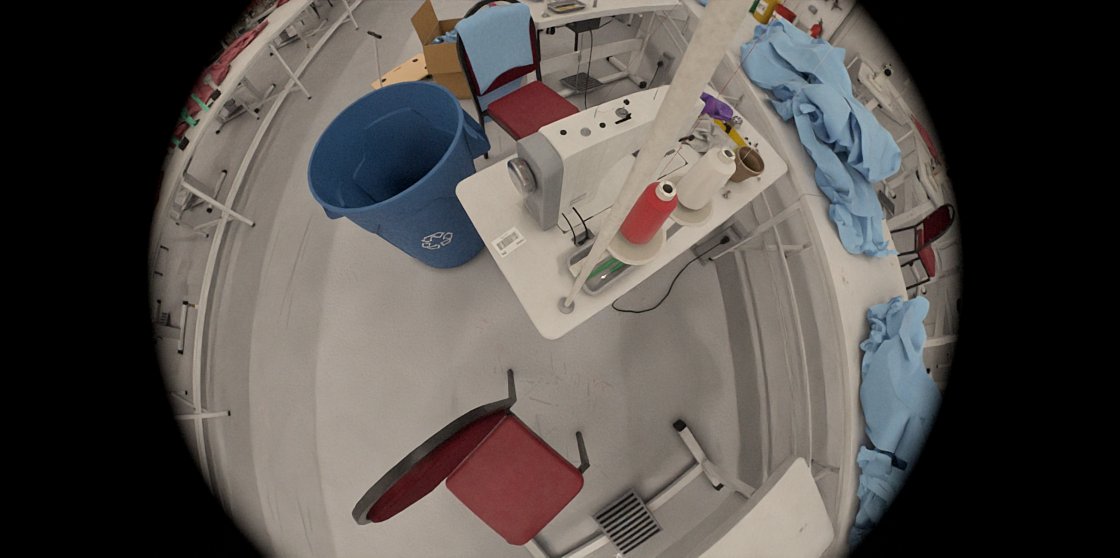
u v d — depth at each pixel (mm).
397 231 895
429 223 927
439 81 1657
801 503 489
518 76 1186
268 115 1554
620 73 1950
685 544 775
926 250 1165
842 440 586
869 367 573
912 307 540
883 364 522
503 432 790
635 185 144
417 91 881
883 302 693
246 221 1377
